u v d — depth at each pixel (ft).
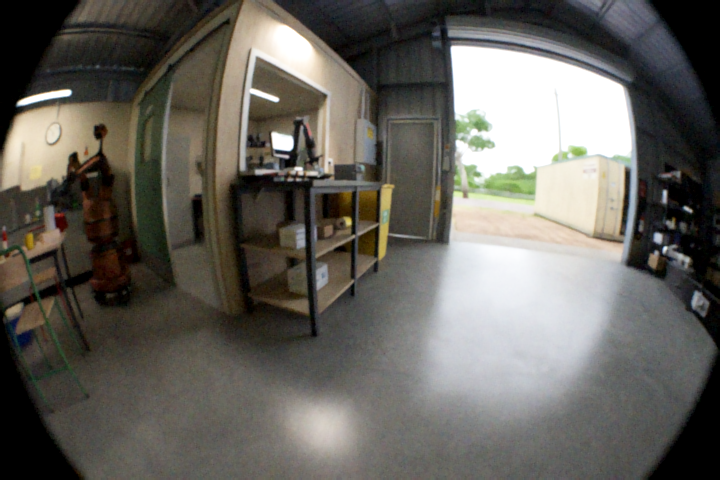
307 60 5.715
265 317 4.860
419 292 6.446
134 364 2.365
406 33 9.916
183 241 9.661
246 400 2.571
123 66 4.608
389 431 2.314
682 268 1.179
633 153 6.459
